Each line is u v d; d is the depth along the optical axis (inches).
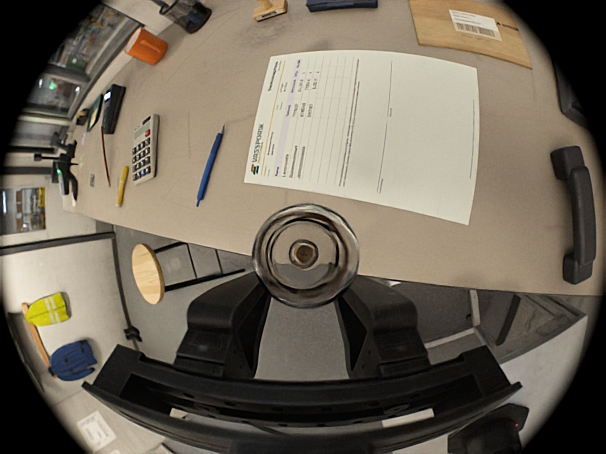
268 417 2.30
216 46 10.97
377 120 8.25
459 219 7.50
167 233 14.35
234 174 11.32
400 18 6.67
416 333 2.57
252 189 10.99
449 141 7.20
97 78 18.11
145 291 35.17
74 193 27.78
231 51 10.55
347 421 2.27
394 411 2.16
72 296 63.62
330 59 8.48
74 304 64.24
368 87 8.11
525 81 4.80
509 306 31.74
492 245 6.99
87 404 49.90
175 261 67.62
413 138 7.80
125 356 2.00
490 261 7.09
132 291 88.87
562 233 5.18
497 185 6.60
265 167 10.52
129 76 16.53
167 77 13.24
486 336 26.67
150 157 13.71
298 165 9.87
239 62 10.42
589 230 3.52
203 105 11.78
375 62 7.74
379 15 7.03
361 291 3.43
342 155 9.06
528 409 6.57
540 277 5.91
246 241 11.52
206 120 11.77
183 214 13.34
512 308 30.47
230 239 11.93
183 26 11.34
